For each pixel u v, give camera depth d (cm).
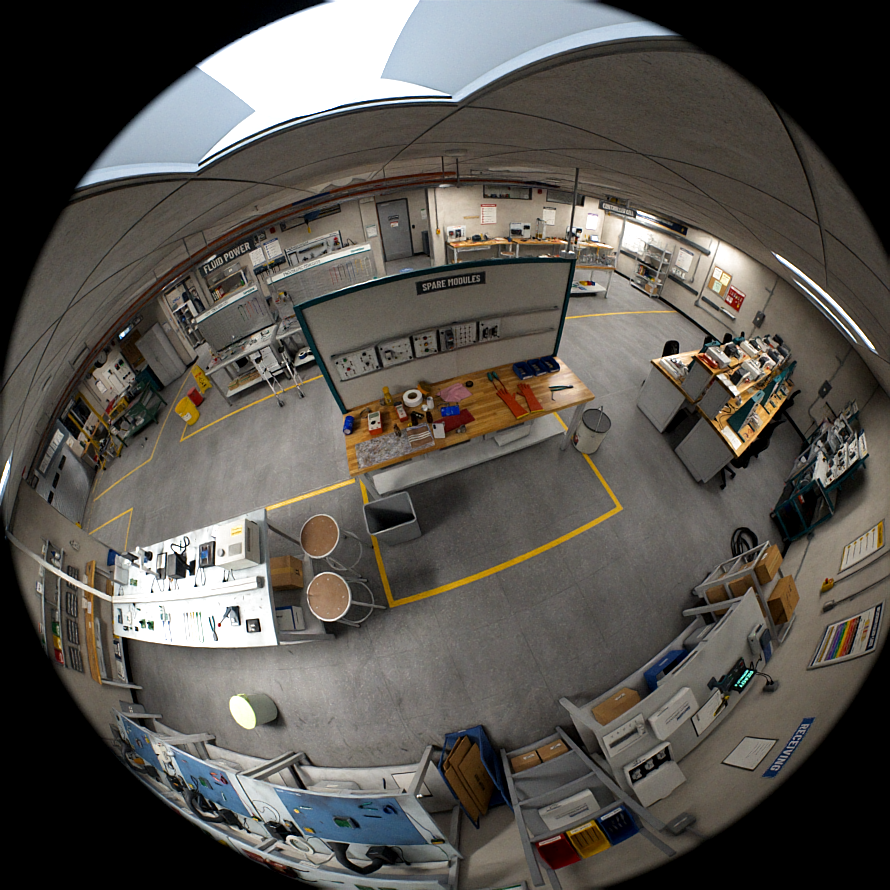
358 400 212.0
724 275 353.4
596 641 172.6
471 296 175.4
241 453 302.0
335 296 139.2
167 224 26.7
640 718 73.1
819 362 187.3
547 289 188.6
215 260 206.4
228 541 126.4
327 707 138.6
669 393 265.1
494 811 63.1
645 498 248.1
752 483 240.3
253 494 264.5
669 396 266.5
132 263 29.0
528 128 39.8
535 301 195.1
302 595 184.7
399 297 157.9
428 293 162.9
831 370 158.8
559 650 172.4
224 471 284.6
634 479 262.5
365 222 464.7
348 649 175.3
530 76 11.0
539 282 181.3
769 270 227.1
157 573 110.2
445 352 203.5
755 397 170.5
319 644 175.2
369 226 476.2
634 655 158.1
